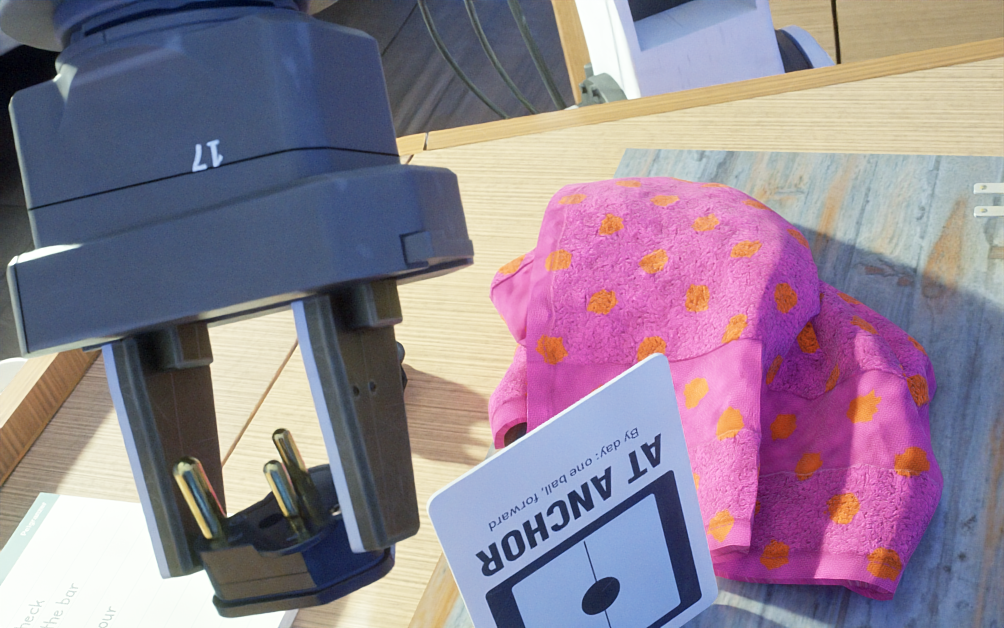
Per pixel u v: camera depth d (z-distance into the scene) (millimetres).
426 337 687
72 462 678
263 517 358
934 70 754
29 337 349
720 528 532
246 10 333
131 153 337
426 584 576
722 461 548
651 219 633
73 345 355
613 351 601
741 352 565
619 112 791
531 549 462
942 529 535
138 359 353
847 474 538
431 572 580
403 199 321
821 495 539
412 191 322
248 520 360
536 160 775
